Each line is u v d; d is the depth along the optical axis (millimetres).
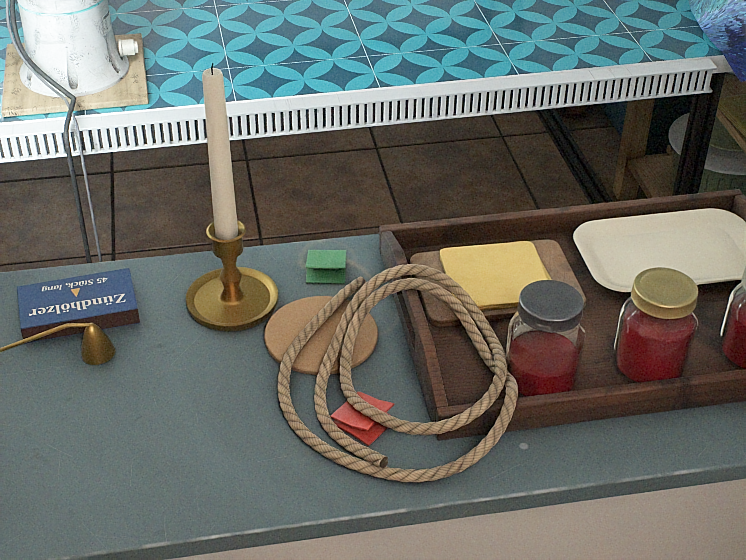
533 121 3061
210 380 1079
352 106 1718
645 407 1042
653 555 1086
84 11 1642
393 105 1731
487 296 1141
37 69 1667
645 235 1238
